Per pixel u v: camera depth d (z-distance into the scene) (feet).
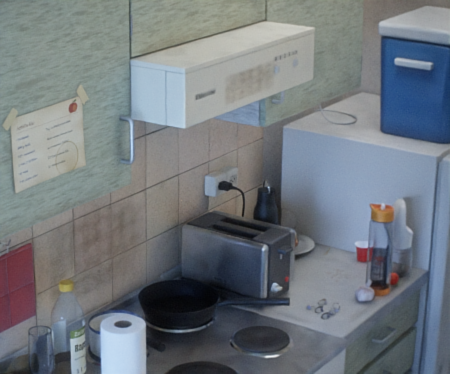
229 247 10.233
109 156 7.996
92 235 9.844
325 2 10.041
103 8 7.634
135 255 10.403
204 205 11.155
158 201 10.525
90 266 9.906
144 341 8.283
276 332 9.700
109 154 7.991
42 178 7.466
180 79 7.752
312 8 9.873
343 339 9.611
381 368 10.655
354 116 11.857
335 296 10.452
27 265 8.964
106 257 10.062
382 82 11.159
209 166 11.095
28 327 9.402
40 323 9.515
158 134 10.325
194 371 9.075
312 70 9.120
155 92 7.920
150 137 10.237
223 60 8.061
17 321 8.984
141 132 10.117
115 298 10.290
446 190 10.612
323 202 11.543
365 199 11.216
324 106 12.790
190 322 9.825
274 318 10.061
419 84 10.892
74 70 7.523
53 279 9.542
